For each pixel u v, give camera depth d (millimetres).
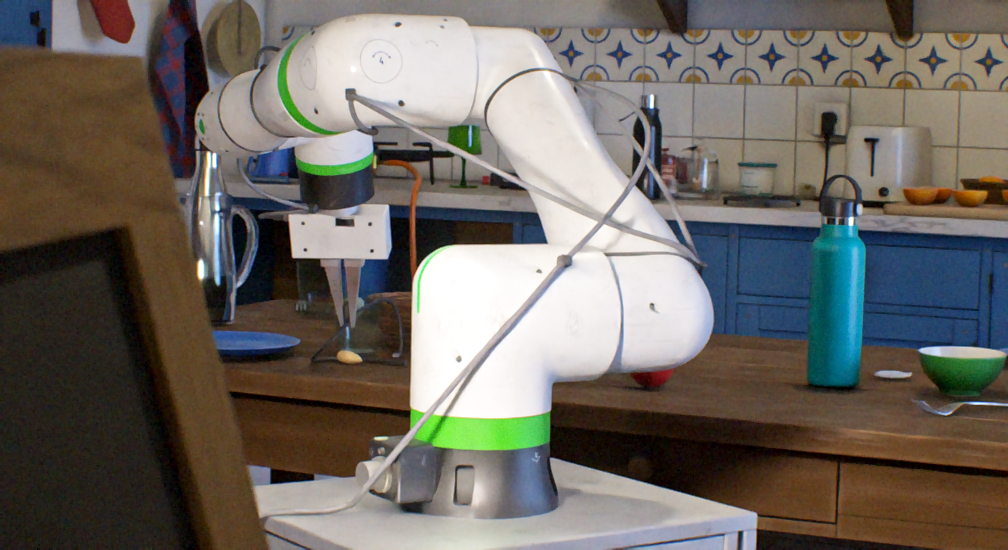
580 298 1949
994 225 4289
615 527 1891
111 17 5049
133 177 792
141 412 754
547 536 1847
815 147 5095
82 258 732
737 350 3117
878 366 2959
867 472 2446
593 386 2700
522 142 2206
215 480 800
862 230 4452
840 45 5048
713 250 4618
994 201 4651
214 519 787
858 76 5031
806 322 4525
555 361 1953
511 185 5168
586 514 1948
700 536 1930
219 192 3374
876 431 2374
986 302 4332
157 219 809
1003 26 4862
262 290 5796
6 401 632
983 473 2379
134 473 731
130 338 763
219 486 803
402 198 4957
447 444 1927
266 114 2408
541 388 1947
